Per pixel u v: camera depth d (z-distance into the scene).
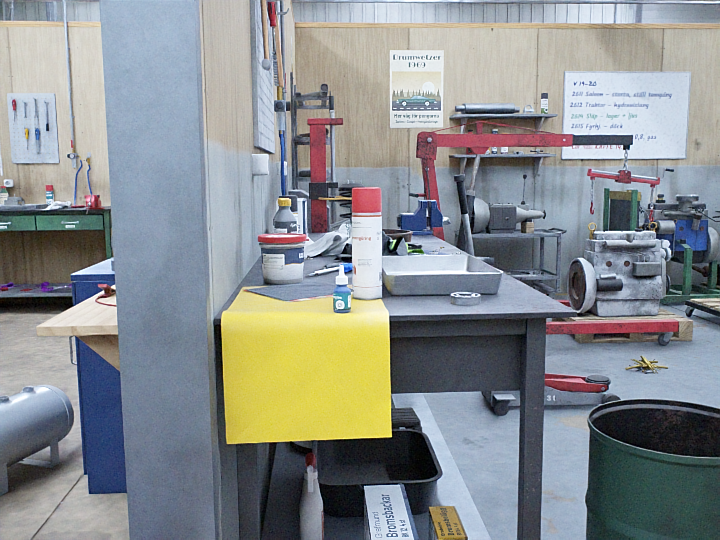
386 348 1.355
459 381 1.463
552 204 6.849
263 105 2.459
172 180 1.225
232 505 1.591
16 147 6.475
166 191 1.227
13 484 2.737
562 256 6.923
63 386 4.014
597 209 6.881
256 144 2.246
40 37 6.377
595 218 6.892
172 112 1.210
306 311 1.376
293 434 1.367
